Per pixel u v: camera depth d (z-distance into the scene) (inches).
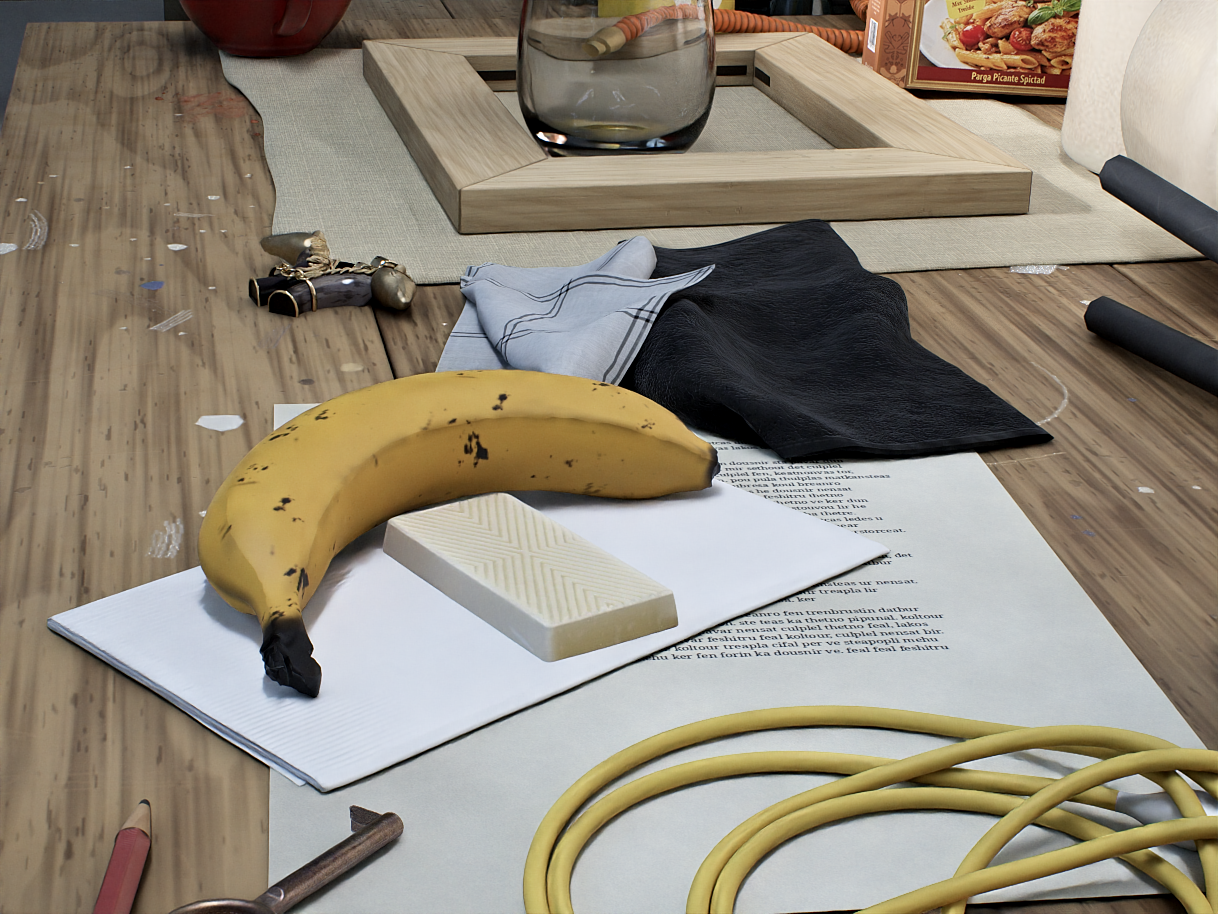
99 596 22.52
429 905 17.42
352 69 46.11
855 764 19.38
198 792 18.99
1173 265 34.52
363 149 39.74
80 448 26.24
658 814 18.79
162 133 40.74
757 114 43.23
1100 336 31.13
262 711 20.01
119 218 35.43
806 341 29.87
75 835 18.30
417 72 42.39
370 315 31.17
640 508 24.57
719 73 45.29
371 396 23.49
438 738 19.73
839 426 26.89
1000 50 44.42
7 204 36.02
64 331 30.19
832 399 28.01
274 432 22.89
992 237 35.48
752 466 26.18
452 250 34.03
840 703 20.72
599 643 21.33
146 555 23.47
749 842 18.06
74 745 19.68
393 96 41.14
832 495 25.42
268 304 31.15
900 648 21.82
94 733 19.89
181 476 25.52
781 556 23.46
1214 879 17.46
